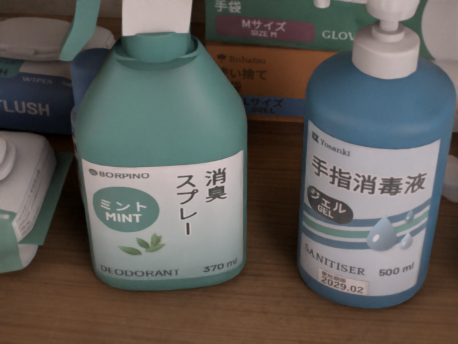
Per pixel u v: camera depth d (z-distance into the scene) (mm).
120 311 574
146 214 543
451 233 627
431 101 495
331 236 541
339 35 681
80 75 572
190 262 569
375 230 527
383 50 486
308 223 553
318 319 567
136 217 544
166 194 534
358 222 526
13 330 562
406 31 501
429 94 497
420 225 532
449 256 609
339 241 540
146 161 519
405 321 564
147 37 485
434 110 492
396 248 536
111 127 510
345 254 544
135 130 510
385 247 534
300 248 579
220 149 522
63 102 694
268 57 701
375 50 487
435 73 514
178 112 508
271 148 706
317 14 673
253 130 725
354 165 503
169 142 513
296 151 703
